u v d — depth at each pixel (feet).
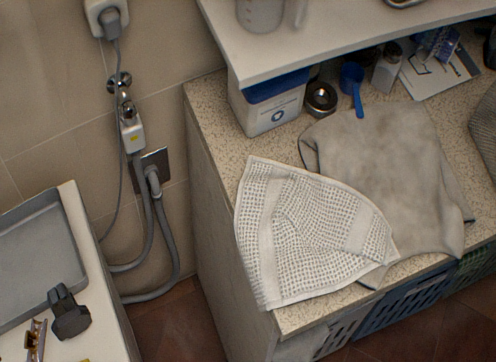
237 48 2.717
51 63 3.082
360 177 3.392
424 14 2.763
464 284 6.192
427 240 3.358
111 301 3.497
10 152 3.570
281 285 3.293
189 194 5.013
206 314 6.377
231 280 4.384
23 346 3.423
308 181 3.470
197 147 3.951
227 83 3.709
